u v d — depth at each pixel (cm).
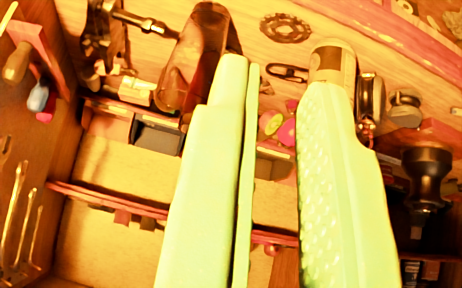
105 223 97.5
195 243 5.1
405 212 134.6
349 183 7.0
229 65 8.7
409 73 47.1
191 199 5.7
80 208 95.8
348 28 40.9
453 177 94.2
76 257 91.9
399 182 105.6
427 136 63.2
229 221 5.5
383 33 38.0
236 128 7.1
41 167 61.9
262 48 50.5
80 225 94.7
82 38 49.1
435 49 41.4
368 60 46.9
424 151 65.7
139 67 64.5
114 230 97.9
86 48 47.9
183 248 5.0
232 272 5.0
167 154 105.0
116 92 77.2
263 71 57.6
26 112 46.8
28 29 31.8
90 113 95.7
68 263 90.6
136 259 98.1
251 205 6.0
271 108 72.8
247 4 40.7
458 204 119.0
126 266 96.6
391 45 39.1
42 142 59.2
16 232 51.2
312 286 6.5
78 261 91.9
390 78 50.1
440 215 127.5
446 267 112.6
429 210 64.8
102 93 75.7
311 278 6.7
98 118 100.6
